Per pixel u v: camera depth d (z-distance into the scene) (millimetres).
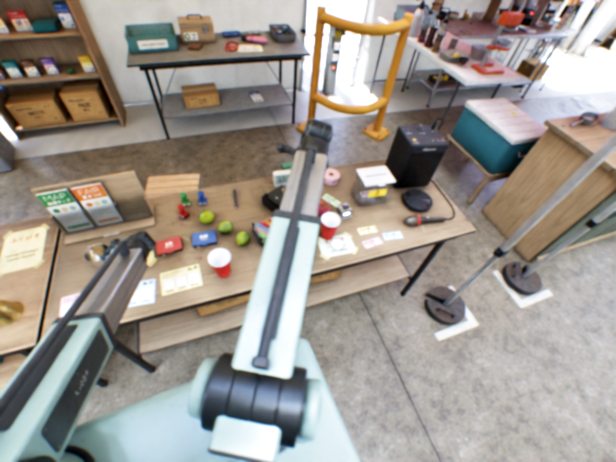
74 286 1041
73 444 457
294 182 571
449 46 2528
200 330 1477
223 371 382
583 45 5242
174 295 1055
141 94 3018
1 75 2245
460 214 1435
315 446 485
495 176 2313
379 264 1816
